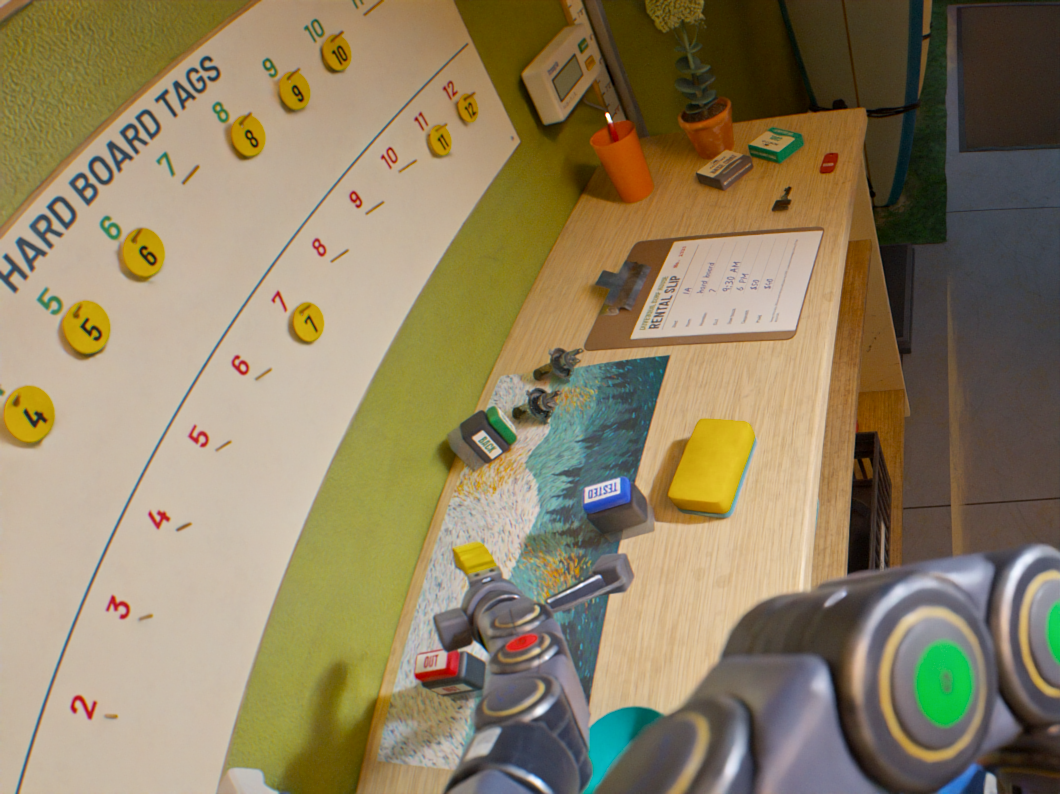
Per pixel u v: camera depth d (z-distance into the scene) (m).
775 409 0.771
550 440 0.745
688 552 0.670
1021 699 0.195
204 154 0.338
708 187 1.021
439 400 0.706
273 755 0.414
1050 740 0.216
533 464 0.725
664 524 0.687
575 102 0.902
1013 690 0.193
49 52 0.180
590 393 0.784
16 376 0.195
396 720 0.549
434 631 0.606
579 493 0.705
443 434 0.713
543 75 0.810
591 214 0.996
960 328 2.082
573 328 0.849
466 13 0.677
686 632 0.624
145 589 0.301
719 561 0.666
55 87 0.193
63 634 0.225
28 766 0.180
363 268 0.555
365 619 0.561
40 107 0.185
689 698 0.163
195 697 0.335
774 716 0.139
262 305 0.425
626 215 0.989
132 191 0.275
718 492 0.670
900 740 0.154
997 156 2.610
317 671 0.485
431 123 0.637
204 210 0.348
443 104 0.654
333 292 0.515
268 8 0.369
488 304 0.803
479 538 0.669
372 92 0.531
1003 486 1.780
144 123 0.273
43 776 0.190
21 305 0.194
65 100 0.204
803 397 0.780
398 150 0.588
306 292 0.478
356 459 0.565
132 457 0.295
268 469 0.437
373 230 0.565
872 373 1.736
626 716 0.546
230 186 0.372
